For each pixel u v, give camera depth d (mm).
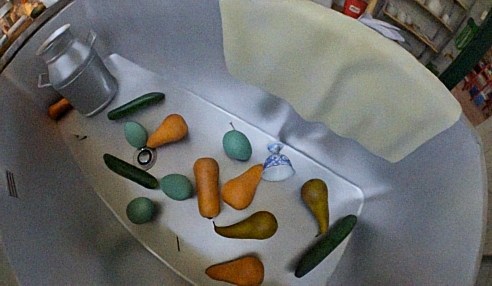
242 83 355
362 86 202
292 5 173
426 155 195
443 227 117
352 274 242
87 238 190
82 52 330
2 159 100
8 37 174
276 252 331
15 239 58
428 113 147
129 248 268
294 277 303
